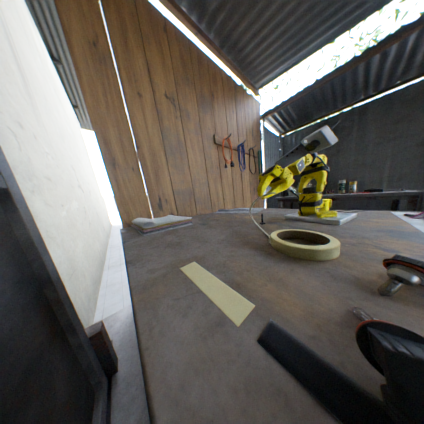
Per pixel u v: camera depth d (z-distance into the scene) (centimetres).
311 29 91.5
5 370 18.6
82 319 60.5
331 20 86.0
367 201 158.4
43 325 27.4
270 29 91.5
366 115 144.1
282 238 24.7
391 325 6.0
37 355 24.1
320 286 12.0
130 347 57.5
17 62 75.1
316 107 154.6
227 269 15.9
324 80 118.5
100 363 45.4
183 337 8.4
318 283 12.4
